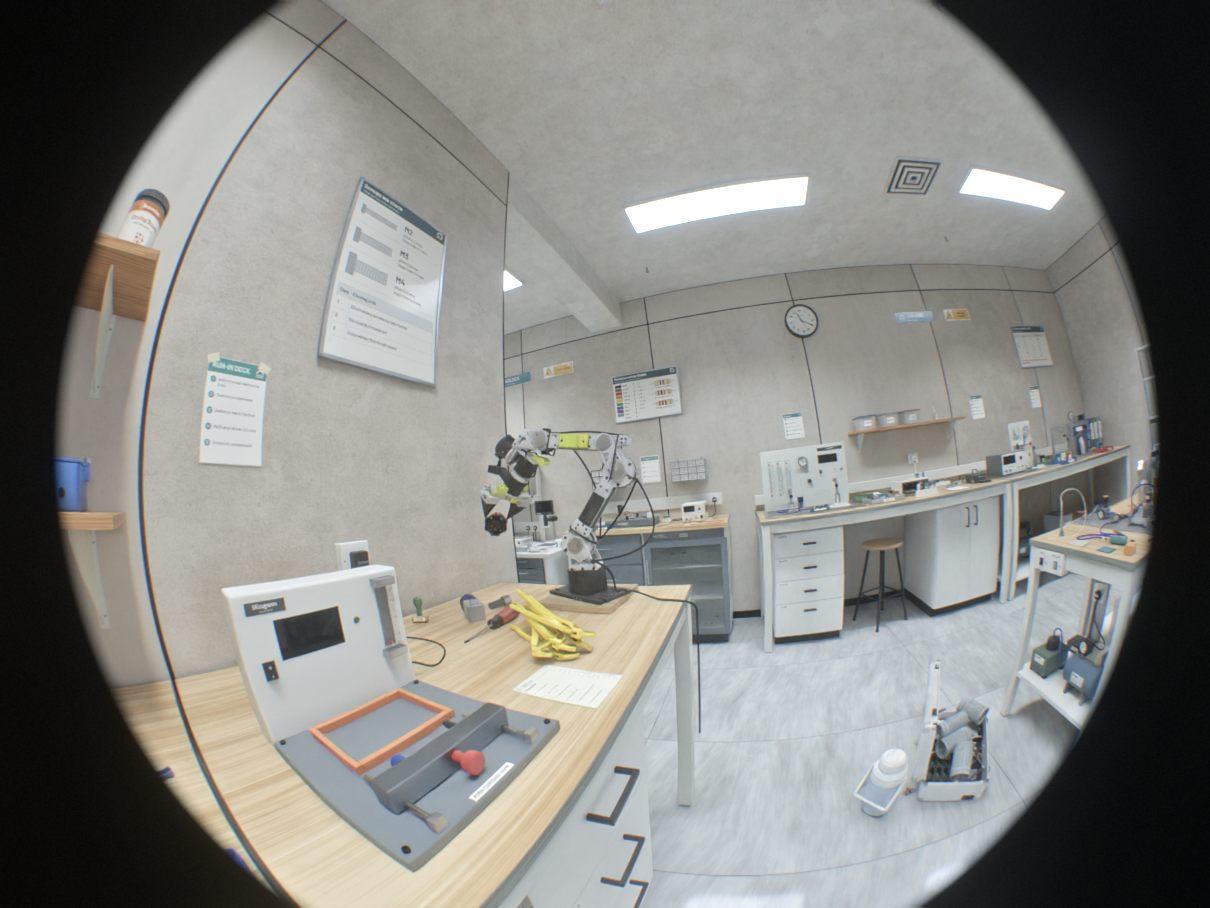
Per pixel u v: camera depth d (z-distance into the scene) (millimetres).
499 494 1029
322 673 332
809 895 360
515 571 1390
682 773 931
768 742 1189
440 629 764
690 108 1247
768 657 2010
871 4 397
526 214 1774
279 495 580
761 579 2714
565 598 963
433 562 1002
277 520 567
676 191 1886
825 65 831
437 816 187
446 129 1109
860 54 694
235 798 110
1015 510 1468
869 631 1941
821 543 2087
